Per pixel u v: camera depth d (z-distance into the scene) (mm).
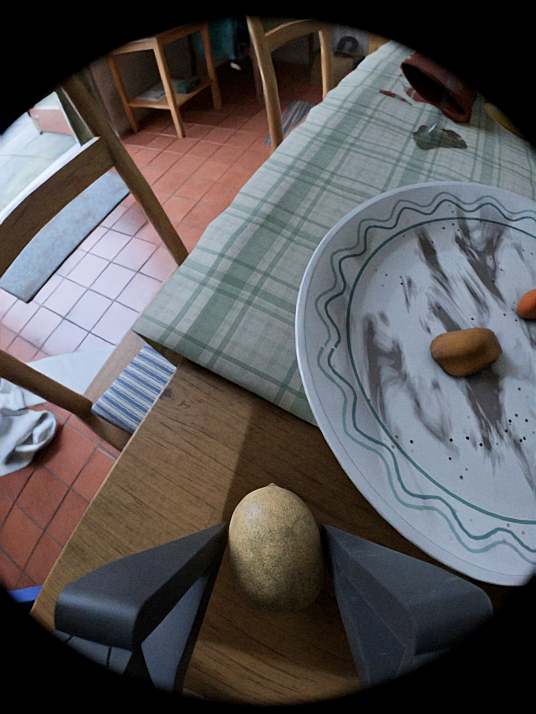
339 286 180
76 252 1295
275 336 179
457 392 158
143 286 1177
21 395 1000
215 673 119
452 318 177
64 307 1167
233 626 128
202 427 169
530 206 194
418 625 50
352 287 183
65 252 1293
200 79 1553
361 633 79
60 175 357
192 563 85
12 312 1185
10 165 1770
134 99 1562
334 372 156
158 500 154
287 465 157
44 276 1243
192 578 85
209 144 1570
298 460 158
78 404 464
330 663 118
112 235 1318
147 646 75
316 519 146
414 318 179
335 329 169
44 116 1737
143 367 468
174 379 182
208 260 200
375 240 195
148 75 1639
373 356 168
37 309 1177
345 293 180
